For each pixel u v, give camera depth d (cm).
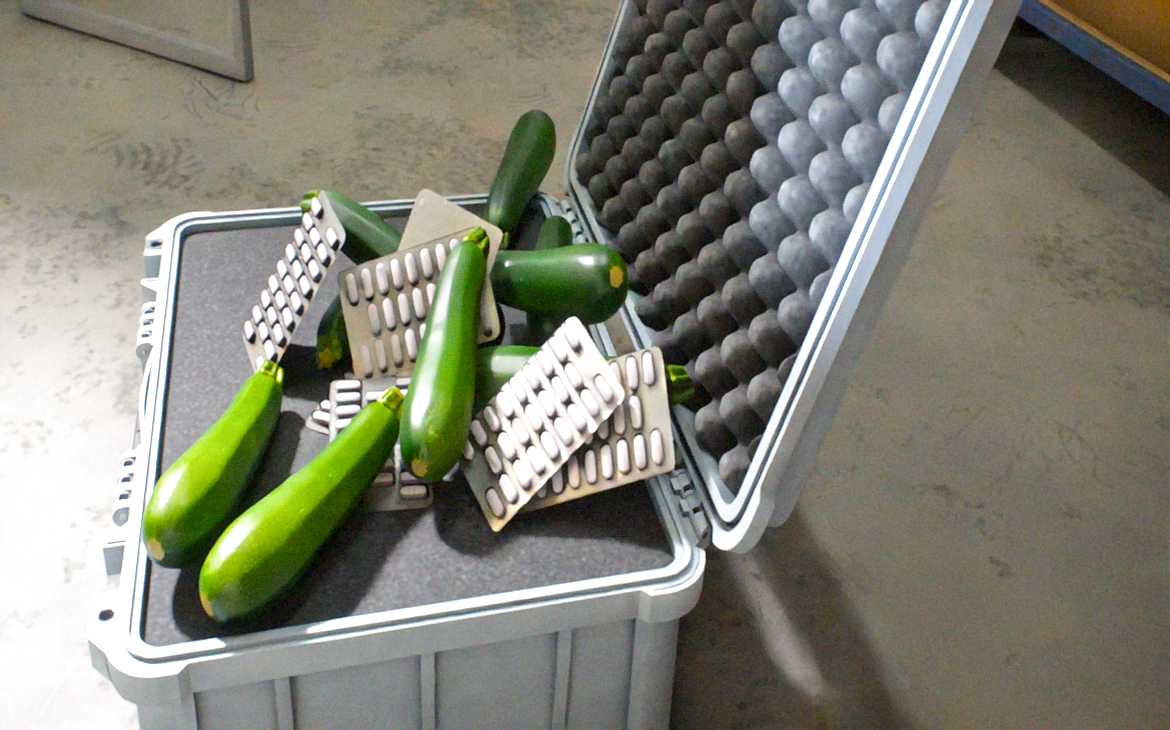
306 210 97.7
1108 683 96.5
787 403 74.8
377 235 95.1
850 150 72.6
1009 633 100.2
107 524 103.9
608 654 80.0
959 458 118.8
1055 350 135.8
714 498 80.7
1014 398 127.7
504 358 87.3
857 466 116.8
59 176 154.2
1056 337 138.0
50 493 106.6
